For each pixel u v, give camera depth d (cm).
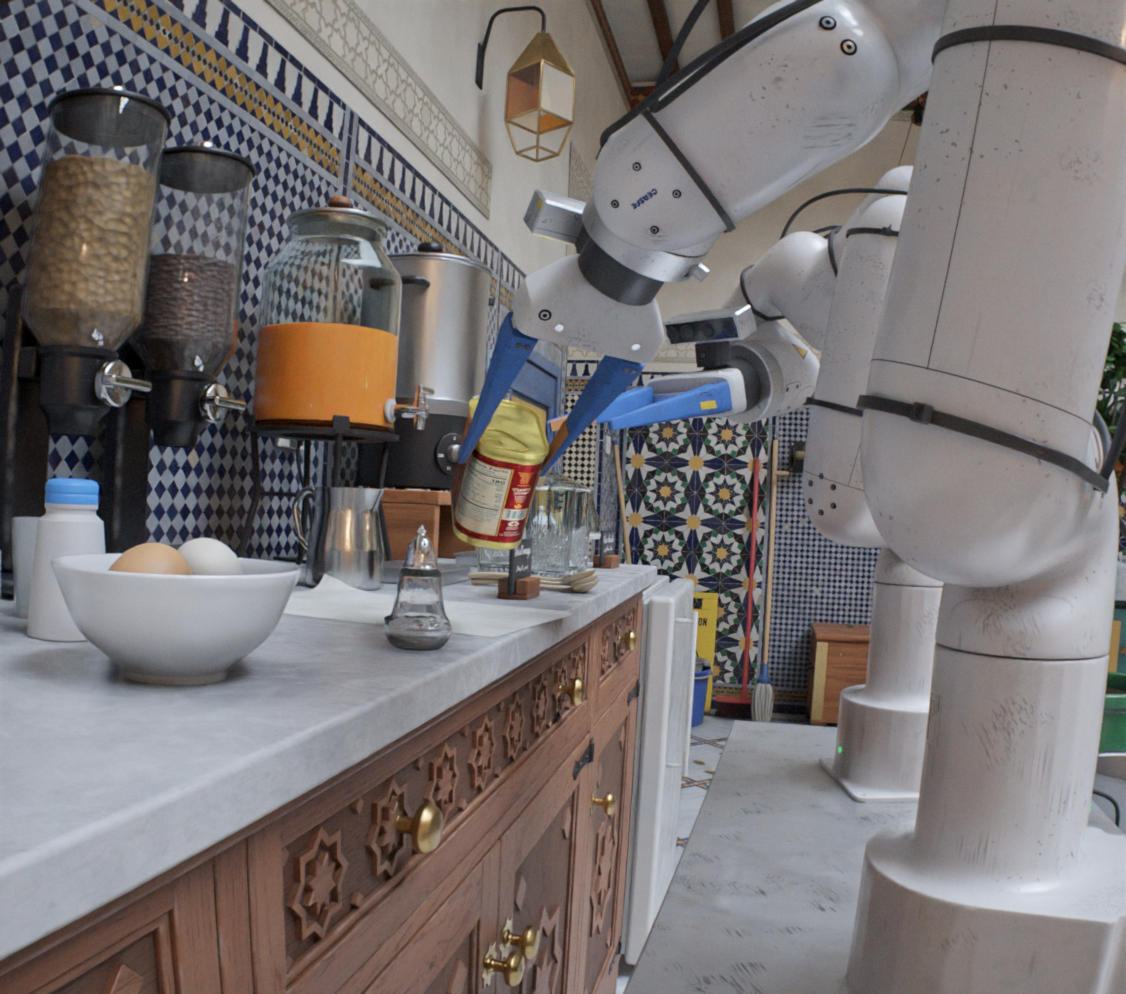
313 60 141.5
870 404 29.0
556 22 303.7
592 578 111.3
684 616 204.1
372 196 168.6
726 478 458.5
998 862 33.2
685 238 44.9
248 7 120.4
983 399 25.9
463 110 215.8
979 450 26.1
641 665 180.4
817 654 400.9
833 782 73.9
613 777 152.1
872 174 440.9
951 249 26.4
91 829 25.5
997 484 26.1
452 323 148.3
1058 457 25.1
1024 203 24.6
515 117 217.9
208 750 35.3
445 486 148.9
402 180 181.9
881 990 34.5
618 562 162.8
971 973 31.4
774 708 450.8
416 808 61.6
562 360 333.5
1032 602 34.1
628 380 61.9
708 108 39.9
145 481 99.6
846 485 65.7
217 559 51.0
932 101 27.6
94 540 58.1
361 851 52.6
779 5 38.4
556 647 94.3
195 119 111.7
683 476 463.8
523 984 93.4
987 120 25.3
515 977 75.8
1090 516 29.8
